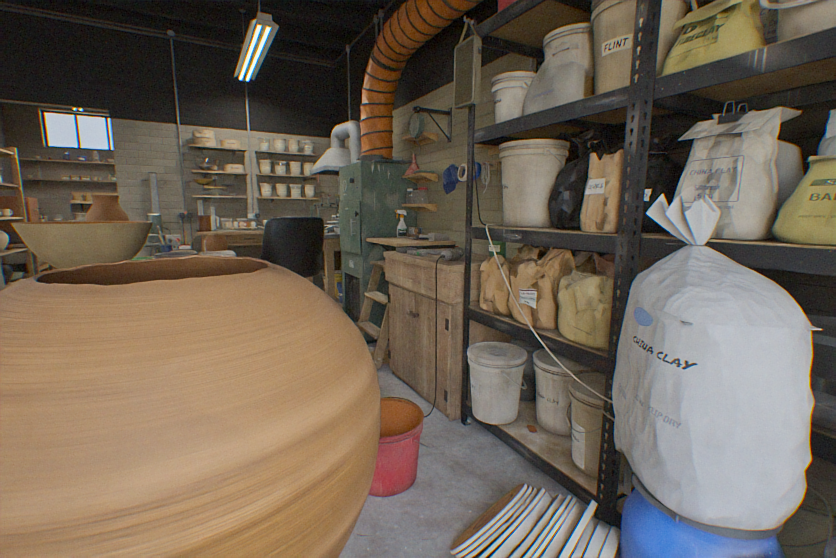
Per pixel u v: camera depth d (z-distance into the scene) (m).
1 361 0.357
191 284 0.453
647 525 0.920
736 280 0.801
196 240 4.675
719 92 1.282
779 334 0.704
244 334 0.433
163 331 0.397
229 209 4.791
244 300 0.467
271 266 0.601
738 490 0.732
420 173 3.103
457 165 2.935
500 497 1.627
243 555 0.379
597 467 1.538
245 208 4.871
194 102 4.477
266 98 4.810
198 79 4.465
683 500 0.782
